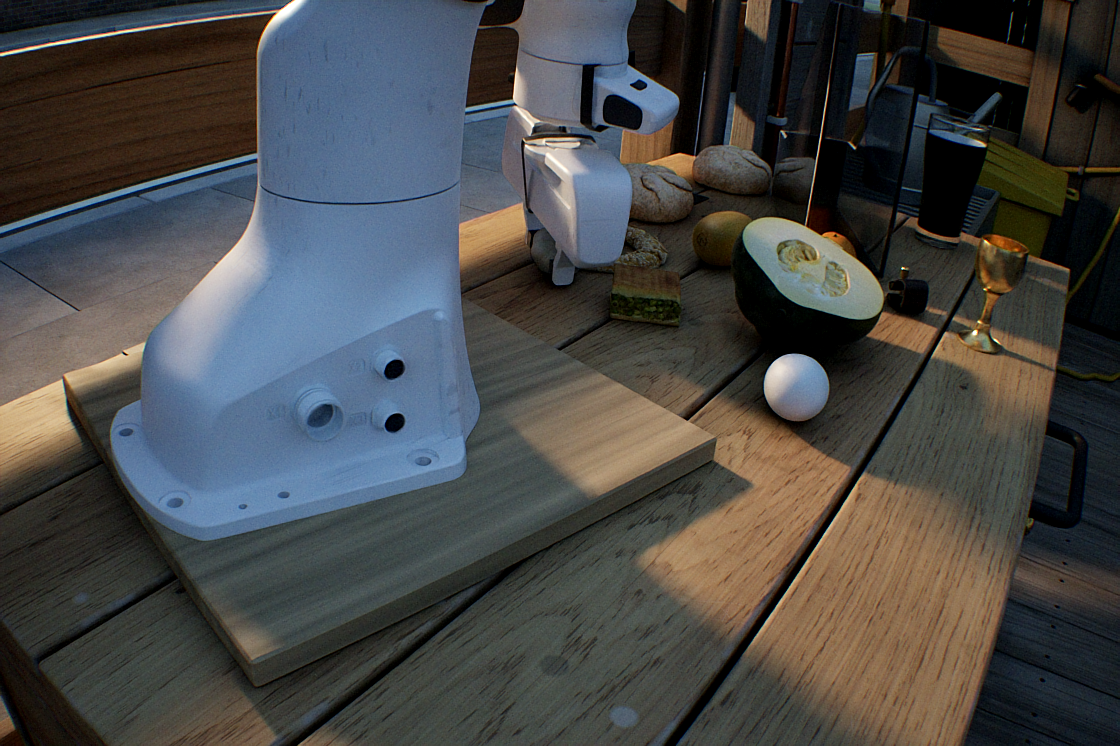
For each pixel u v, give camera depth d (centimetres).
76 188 57.6
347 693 35.0
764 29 132.1
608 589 42.2
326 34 36.9
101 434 46.7
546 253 75.3
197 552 38.9
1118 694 111.5
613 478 47.6
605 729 34.3
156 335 43.7
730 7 119.7
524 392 55.3
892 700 36.1
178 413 40.5
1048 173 213.0
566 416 53.1
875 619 41.0
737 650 39.9
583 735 33.9
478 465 47.7
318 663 36.0
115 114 58.2
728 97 127.1
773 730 34.6
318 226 41.3
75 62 53.6
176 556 38.5
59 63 52.5
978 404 62.8
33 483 44.4
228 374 40.1
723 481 51.2
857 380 64.6
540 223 79.2
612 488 46.8
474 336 61.8
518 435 50.8
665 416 54.0
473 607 40.3
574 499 45.7
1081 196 236.1
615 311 70.0
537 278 77.0
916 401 62.3
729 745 33.8
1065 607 130.6
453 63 40.4
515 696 35.6
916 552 46.0
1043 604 131.4
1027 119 238.2
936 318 77.7
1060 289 90.9
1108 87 212.1
